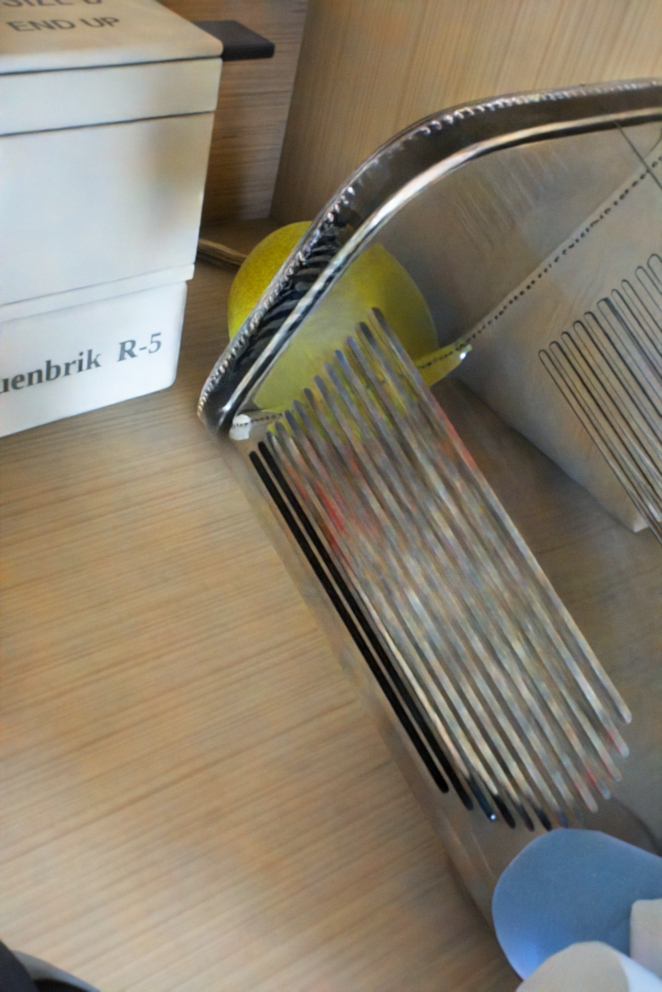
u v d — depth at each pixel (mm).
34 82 287
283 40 468
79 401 373
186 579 328
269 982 238
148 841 258
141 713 287
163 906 246
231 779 276
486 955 253
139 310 365
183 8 431
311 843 267
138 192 333
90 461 361
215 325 443
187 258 365
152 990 231
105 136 312
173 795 269
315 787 279
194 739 283
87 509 343
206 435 385
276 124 496
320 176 488
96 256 338
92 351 362
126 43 302
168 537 341
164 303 371
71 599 313
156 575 327
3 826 254
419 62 419
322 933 249
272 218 529
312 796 277
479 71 396
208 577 330
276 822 269
